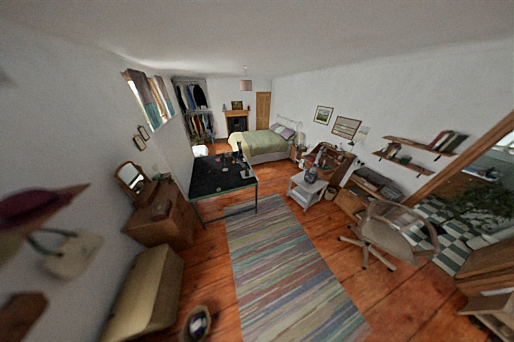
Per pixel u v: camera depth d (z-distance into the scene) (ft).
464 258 5.574
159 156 7.542
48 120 2.809
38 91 2.726
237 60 6.408
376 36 3.437
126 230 4.028
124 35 3.327
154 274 3.735
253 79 15.190
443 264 5.398
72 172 3.082
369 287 4.809
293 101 12.563
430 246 6.034
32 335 2.057
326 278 5.050
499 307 3.481
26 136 2.433
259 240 6.354
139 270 3.811
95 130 3.877
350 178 6.934
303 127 11.861
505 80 3.295
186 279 5.067
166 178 6.308
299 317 4.183
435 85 4.415
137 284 3.530
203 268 5.380
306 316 4.199
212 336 3.877
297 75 11.248
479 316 3.802
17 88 2.424
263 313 4.268
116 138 4.624
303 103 11.230
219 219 6.699
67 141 3.098
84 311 2.786
